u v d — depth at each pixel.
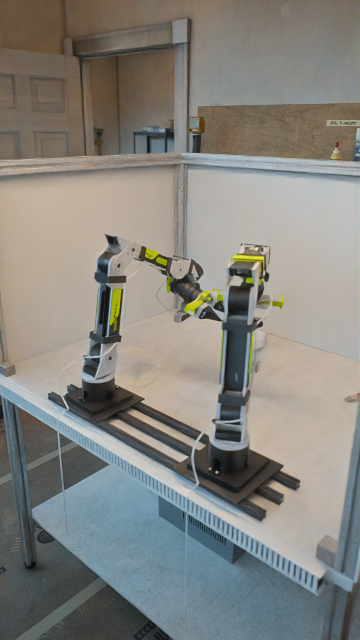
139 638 1.780
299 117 2.414
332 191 1.767
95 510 2.030
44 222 1.776
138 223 2.092
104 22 3.262
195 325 2.181
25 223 1.724
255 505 1.122
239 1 2.610
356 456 0.888
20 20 3.286
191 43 2.866
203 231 2.195
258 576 1.738
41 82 3.339
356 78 2.324
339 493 1.192
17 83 3.208
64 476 2.596
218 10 2.702
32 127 3.355
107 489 2.147
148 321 2.222
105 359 1.472
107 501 2.079
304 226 1.872
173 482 1.229
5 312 1.751
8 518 2.317
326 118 2.329
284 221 1.922
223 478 1.174
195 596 1.662
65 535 1.905
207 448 1.282
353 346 1.863
